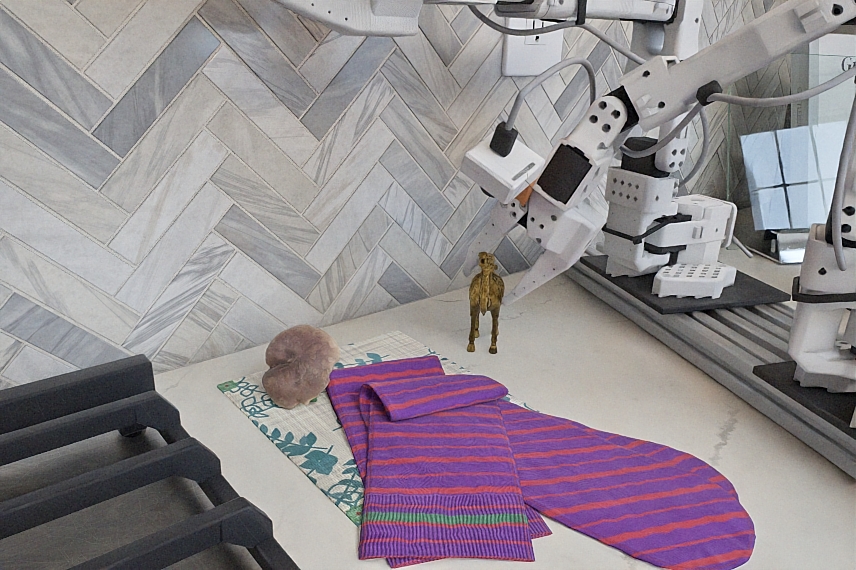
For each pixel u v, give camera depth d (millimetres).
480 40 581
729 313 547
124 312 448
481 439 398
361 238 560
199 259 472
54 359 427
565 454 396
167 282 462
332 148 516
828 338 396
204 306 485
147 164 429
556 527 343
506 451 388
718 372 494
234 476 372
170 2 409
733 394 480
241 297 503
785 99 326
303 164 505
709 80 370
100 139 406
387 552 316
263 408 437
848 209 358
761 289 587
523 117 645
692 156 878
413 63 542
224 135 457
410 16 381
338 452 395
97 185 413
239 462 385
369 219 560
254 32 449
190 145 444
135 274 445
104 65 396
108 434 392
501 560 320
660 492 366
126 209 429
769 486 380
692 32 489
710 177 927
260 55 456
